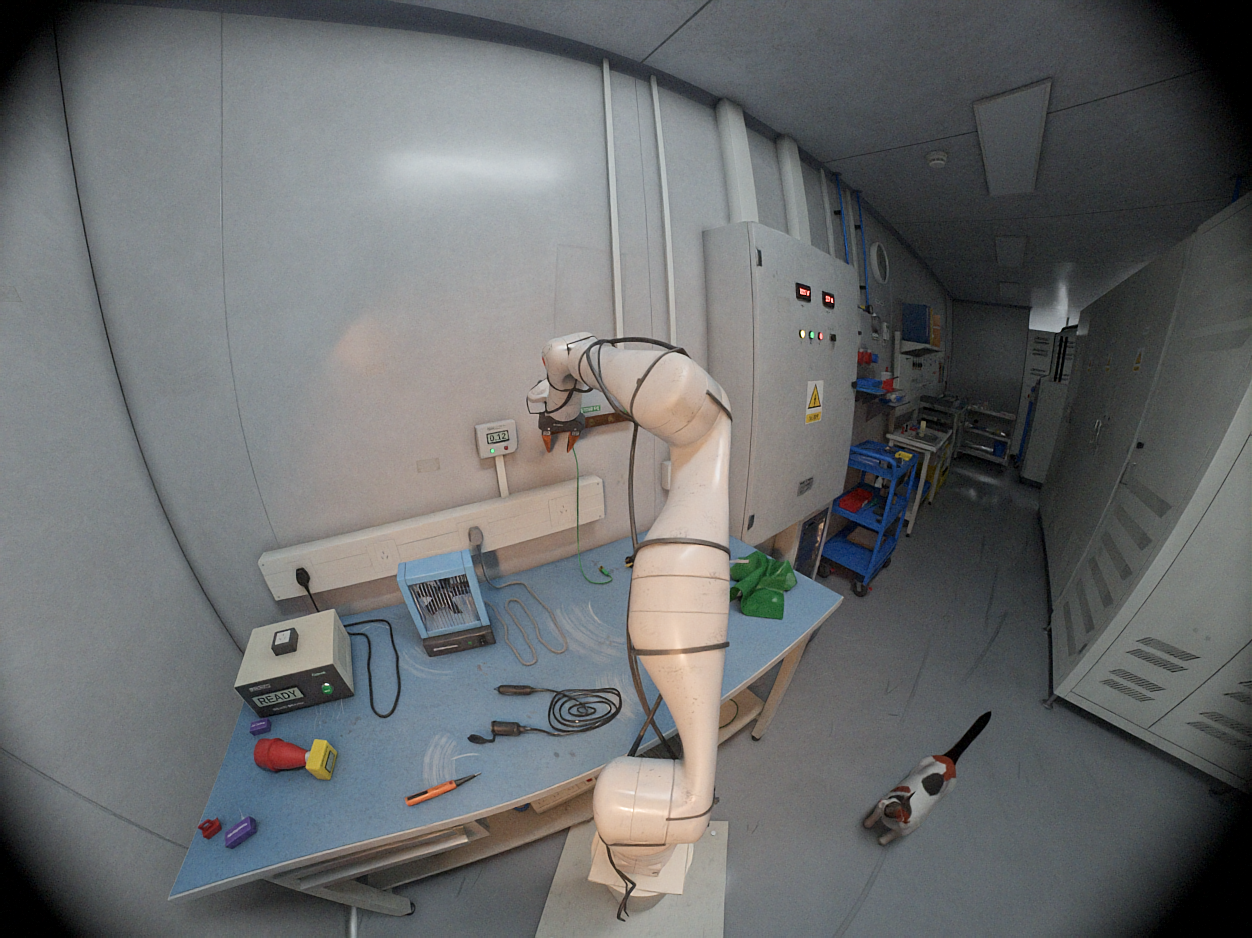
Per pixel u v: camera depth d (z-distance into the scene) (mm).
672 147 902
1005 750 626
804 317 1098
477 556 968
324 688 476
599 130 775
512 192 739
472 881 567
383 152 532
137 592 316
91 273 243
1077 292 1574
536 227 803
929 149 806
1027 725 661
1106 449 877
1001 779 548
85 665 185
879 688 1157
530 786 420
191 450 469
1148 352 589
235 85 281
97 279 254
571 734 531
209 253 388
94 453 270
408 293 700
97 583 240
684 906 510
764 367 1040
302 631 559
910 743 839
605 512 1152
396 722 502
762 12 435
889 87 573
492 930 440
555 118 704
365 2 318
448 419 838
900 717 971
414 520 830
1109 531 701
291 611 689
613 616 849
